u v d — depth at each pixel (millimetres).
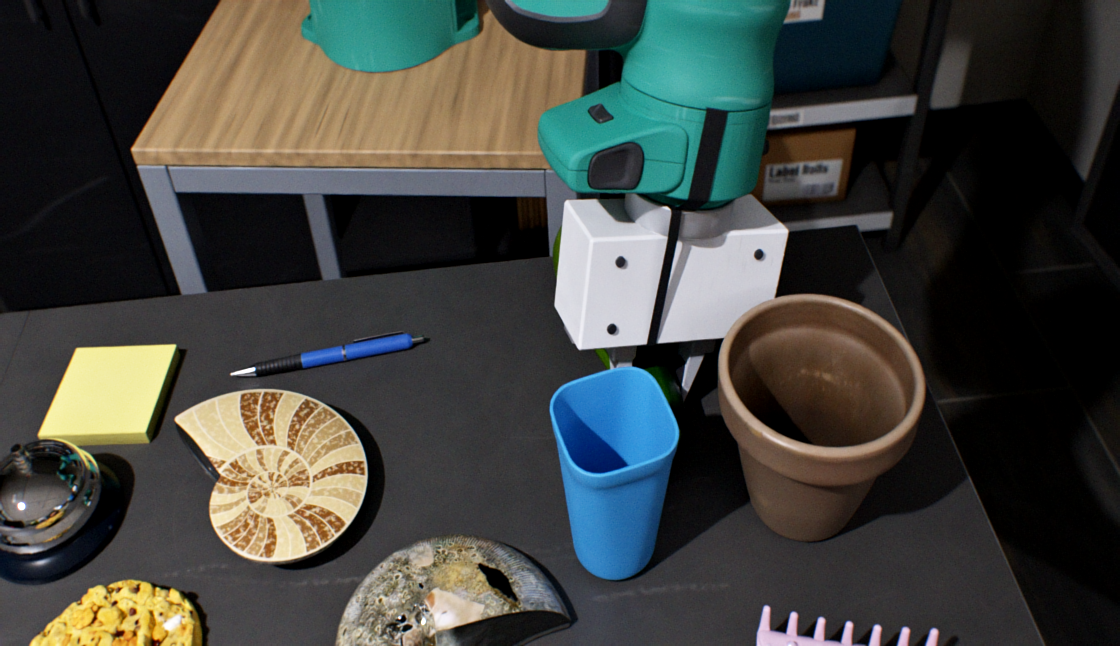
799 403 619
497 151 862
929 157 2419
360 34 945
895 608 564
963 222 2251
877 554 588
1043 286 2099
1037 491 1756
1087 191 1951
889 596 569
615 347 601
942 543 591
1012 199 2295
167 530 627
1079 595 1617
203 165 899
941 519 602
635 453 586
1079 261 2144
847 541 595
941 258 2175
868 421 590
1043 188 2316
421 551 581
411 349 723
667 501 622
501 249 2089
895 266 2165
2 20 1683
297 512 603
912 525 600
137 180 1893
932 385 1933
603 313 585
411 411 683
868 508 610
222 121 917
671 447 517
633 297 587
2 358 739
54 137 1824
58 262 1993
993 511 1733
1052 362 1956
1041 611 1602
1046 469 1786
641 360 649
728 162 543
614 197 2034
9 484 594
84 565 613
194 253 965
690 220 566
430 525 619
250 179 905
